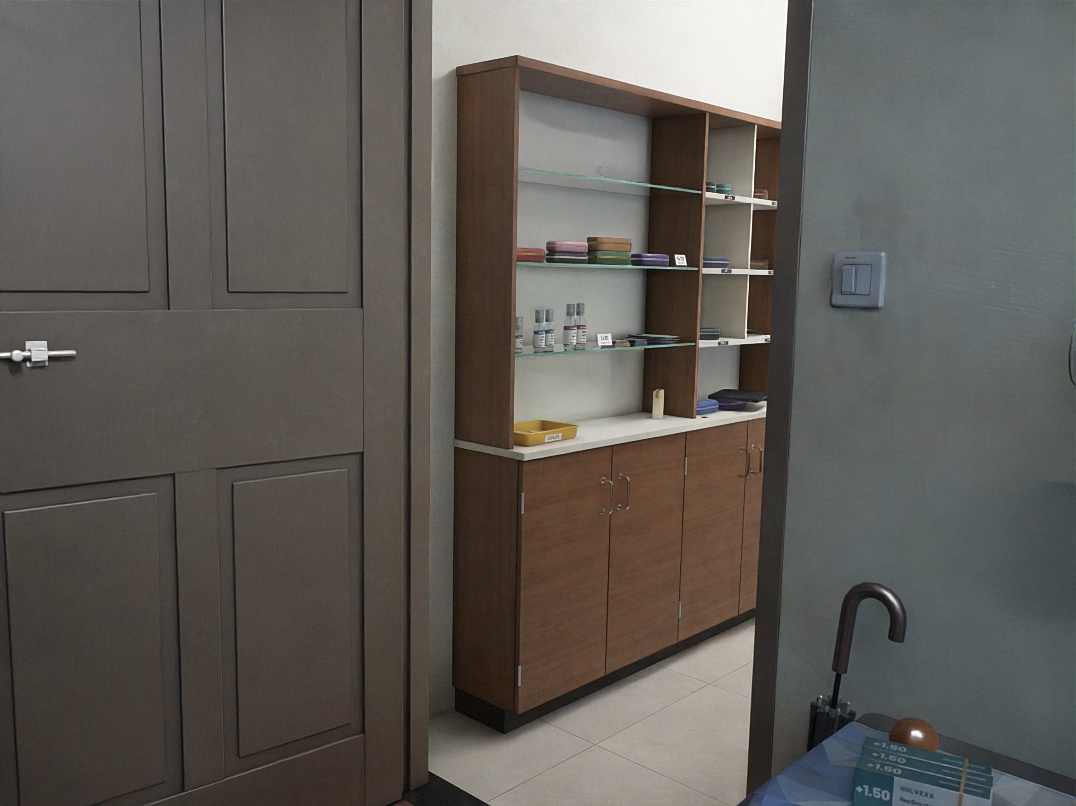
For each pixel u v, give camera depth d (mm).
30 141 1761
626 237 3371
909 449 1497
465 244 2780
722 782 2603
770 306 3886
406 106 2297
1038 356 1358
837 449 1579
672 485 3246
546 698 2880
